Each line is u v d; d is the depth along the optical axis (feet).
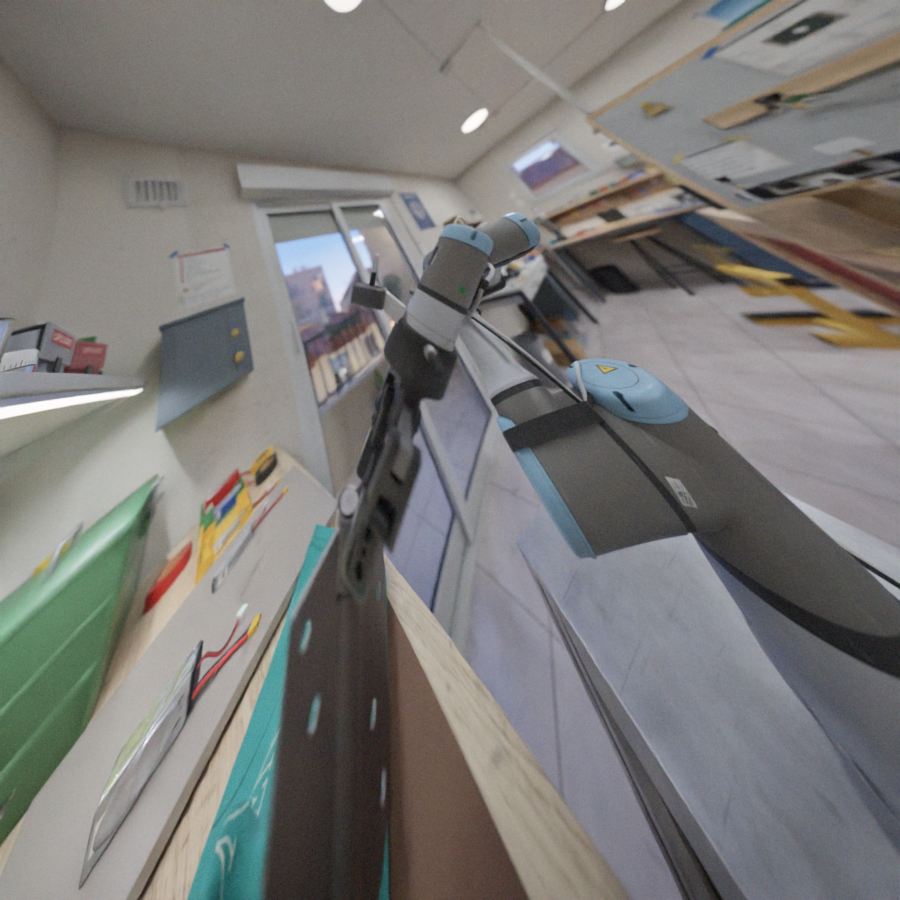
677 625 1.051
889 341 4.754
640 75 8.620
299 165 6.088
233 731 1.091
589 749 2.619
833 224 2.872
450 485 3.864
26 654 1.504
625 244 9.052
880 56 2.730
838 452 3.653
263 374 3.148
